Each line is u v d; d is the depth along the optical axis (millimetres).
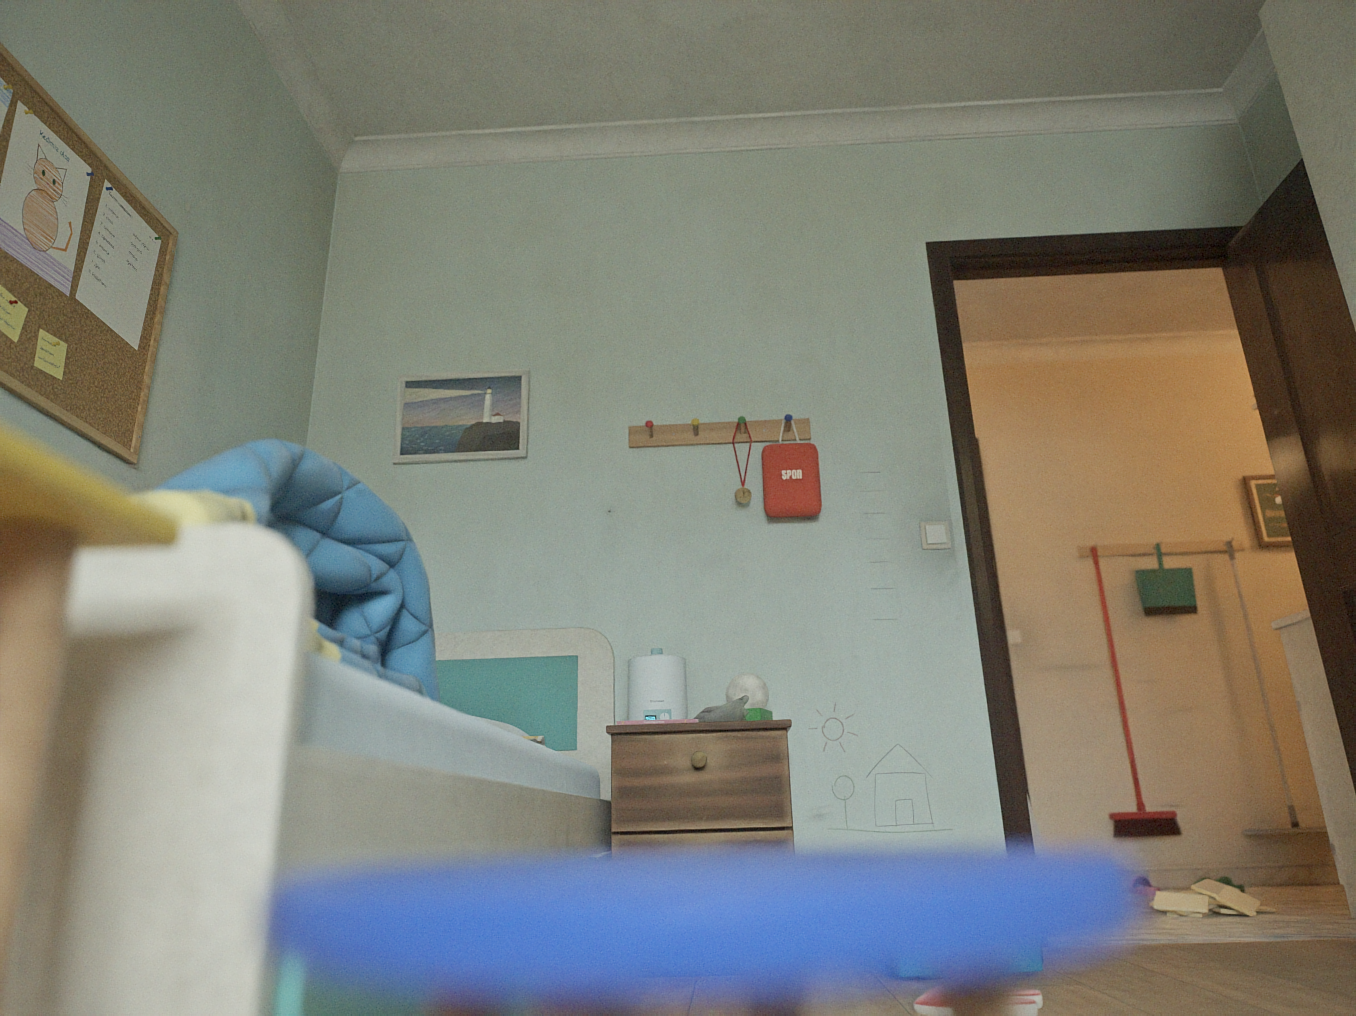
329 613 1542
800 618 2675
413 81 2995
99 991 612
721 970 183
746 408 2902
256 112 2694
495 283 3098
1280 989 1713
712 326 3004
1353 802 2731
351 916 210
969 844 2453
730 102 3123
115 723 671
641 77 3008
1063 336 4721
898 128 3203
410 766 928
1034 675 4268
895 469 2812
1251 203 3061
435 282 3110
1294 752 4103
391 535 1496
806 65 2979
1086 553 4434
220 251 2464
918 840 2462
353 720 861
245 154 2619
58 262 1828
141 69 2146
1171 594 4301
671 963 184
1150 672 4248
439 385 2959
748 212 3143
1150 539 4454
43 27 1829
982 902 200
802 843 2474
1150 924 2767
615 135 3225
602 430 2901
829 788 2517
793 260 3072
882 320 2982
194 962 616
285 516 1346
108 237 1984
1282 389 2730
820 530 2759
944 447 2827
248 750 660
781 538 2757
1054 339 4739
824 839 2474
